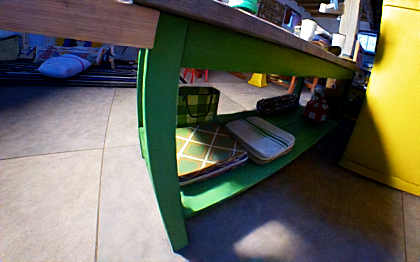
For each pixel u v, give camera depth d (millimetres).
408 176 617
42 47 751
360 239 358
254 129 754
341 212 512
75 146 363
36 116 332
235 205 491
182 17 195
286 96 1328
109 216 229
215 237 325
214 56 260
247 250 305
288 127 992
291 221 456
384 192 630
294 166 854
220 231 354
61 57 768
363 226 420
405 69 725
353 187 692
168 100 204
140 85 510
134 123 761
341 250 320
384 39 810
